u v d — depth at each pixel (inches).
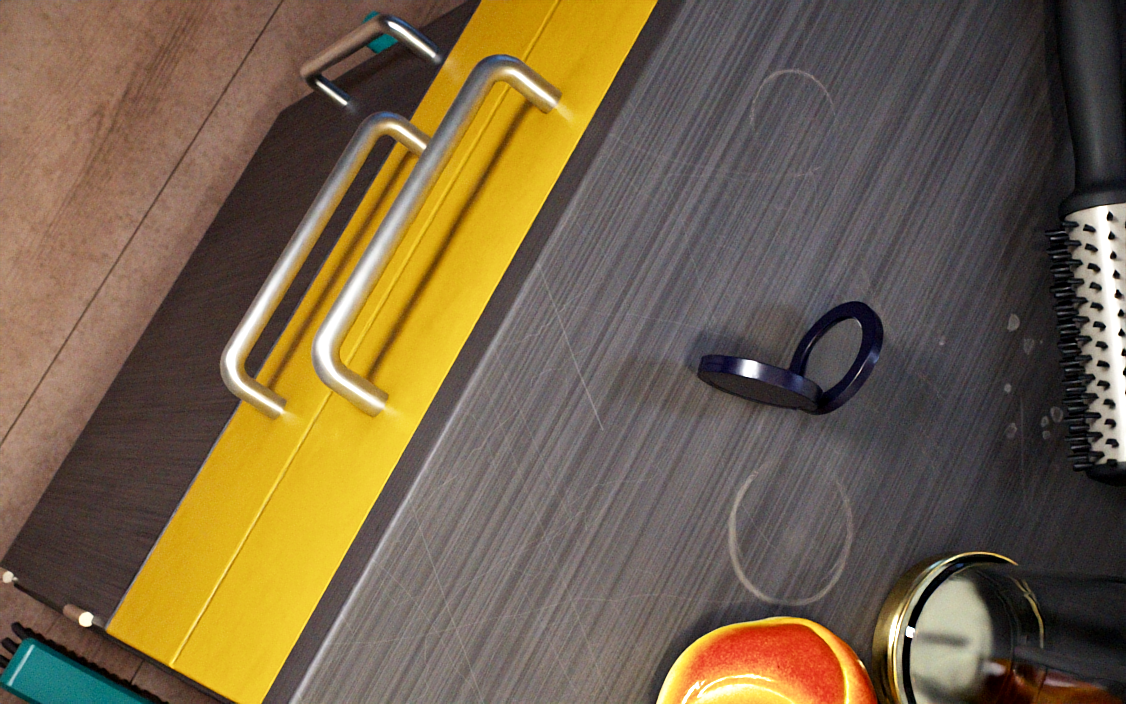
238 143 56.01
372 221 34.36
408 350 27.44
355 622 23.14
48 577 41.25
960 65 28.26
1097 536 29.78
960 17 28.26
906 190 27.71
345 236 35.58
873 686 27.41
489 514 24.11
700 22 25.79
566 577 24.71
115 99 54.07
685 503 25.68
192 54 55.26
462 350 24.97
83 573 38.23
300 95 57.03
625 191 25.17
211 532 31.15
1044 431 29.18
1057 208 29.31
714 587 25.94
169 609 30.56
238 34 56.00
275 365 34.30
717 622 25.97
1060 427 29.36
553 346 24.59
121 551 36.33
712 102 25.90
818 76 26.86
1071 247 28.20
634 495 25.25
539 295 24.48
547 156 27.13
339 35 57.69
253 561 27.96
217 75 55.66
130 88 54.30
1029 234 29.00
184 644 28.80
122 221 54.19
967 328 28.34
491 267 26.30
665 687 24.94
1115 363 27.49
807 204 26.76
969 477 28.37
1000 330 28.69
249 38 56.18
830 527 26.99
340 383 26.51
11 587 52.57
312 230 32.13
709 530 25.89
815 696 24.72
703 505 25.84
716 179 25.94
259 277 40.56
